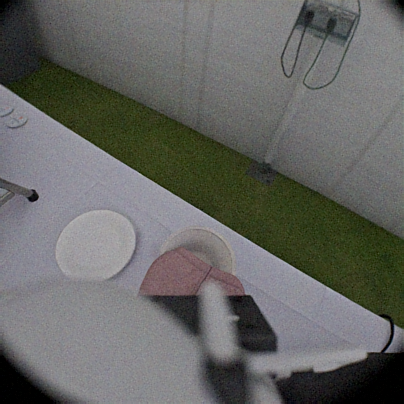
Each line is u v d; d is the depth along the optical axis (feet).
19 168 1.685
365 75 3.221
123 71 6.097
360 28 2.882
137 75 5.904
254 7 3.486
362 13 2.743
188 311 0.478
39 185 1.611
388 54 2.872
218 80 4.726
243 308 0.492
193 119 5.813
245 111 4.845
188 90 5.331
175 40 4.660
